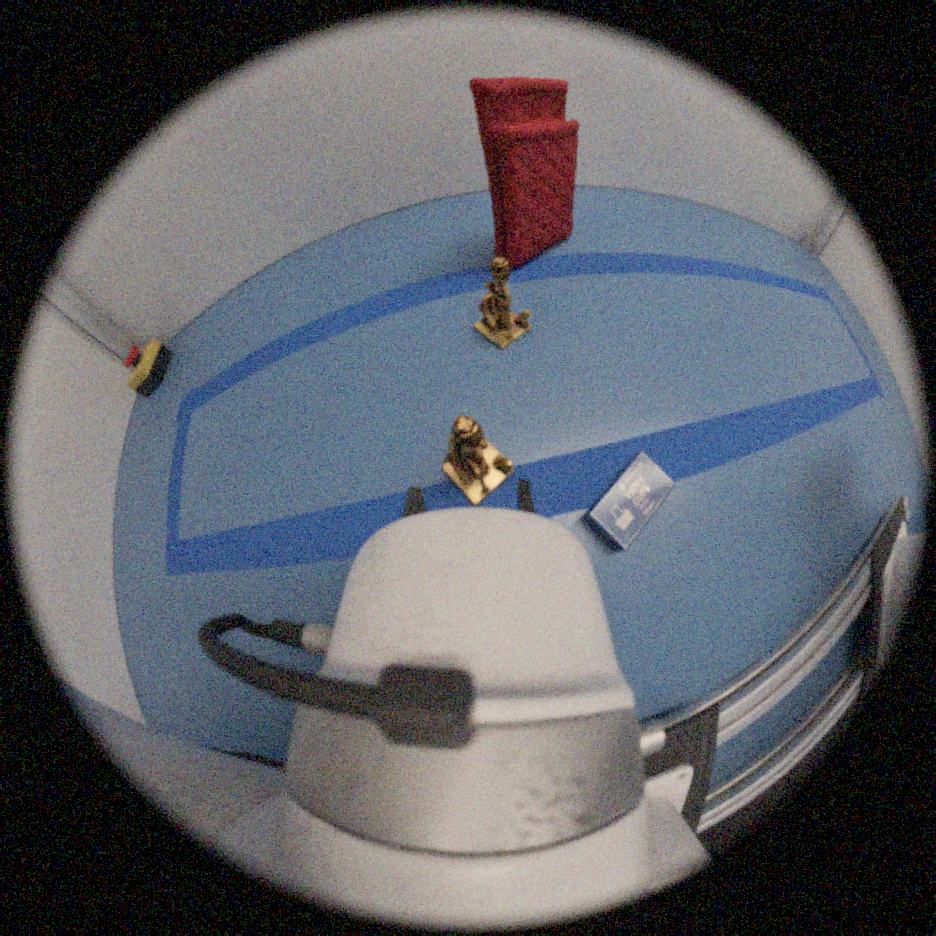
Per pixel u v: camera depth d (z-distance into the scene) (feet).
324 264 0.890
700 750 0.243
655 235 0.744
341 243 0.926
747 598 0.411
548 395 0.602
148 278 0.634
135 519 0.719
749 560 0.435
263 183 0.593
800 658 0.249
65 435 0.447
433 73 0.338
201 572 0.598
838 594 0.289
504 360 0.640
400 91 0.399
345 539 0.572
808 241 0.648
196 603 0.574
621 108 0.433
